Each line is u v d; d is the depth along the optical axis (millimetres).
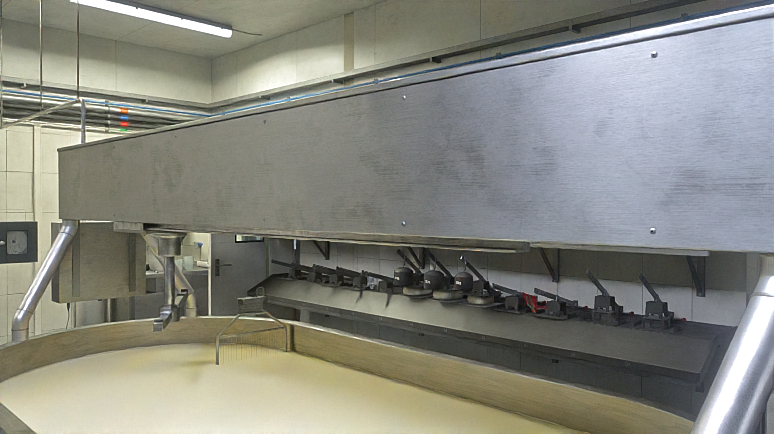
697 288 3451
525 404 2501
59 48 6151
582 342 3455
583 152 1184
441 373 2815
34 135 5972
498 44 4398
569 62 1203
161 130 2459
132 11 5299
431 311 4312
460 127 1396
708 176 1026
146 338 3697
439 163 1441
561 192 1218
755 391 904
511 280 4395
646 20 3702
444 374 2803
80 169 3130
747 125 984
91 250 3518
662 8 3594
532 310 3944
